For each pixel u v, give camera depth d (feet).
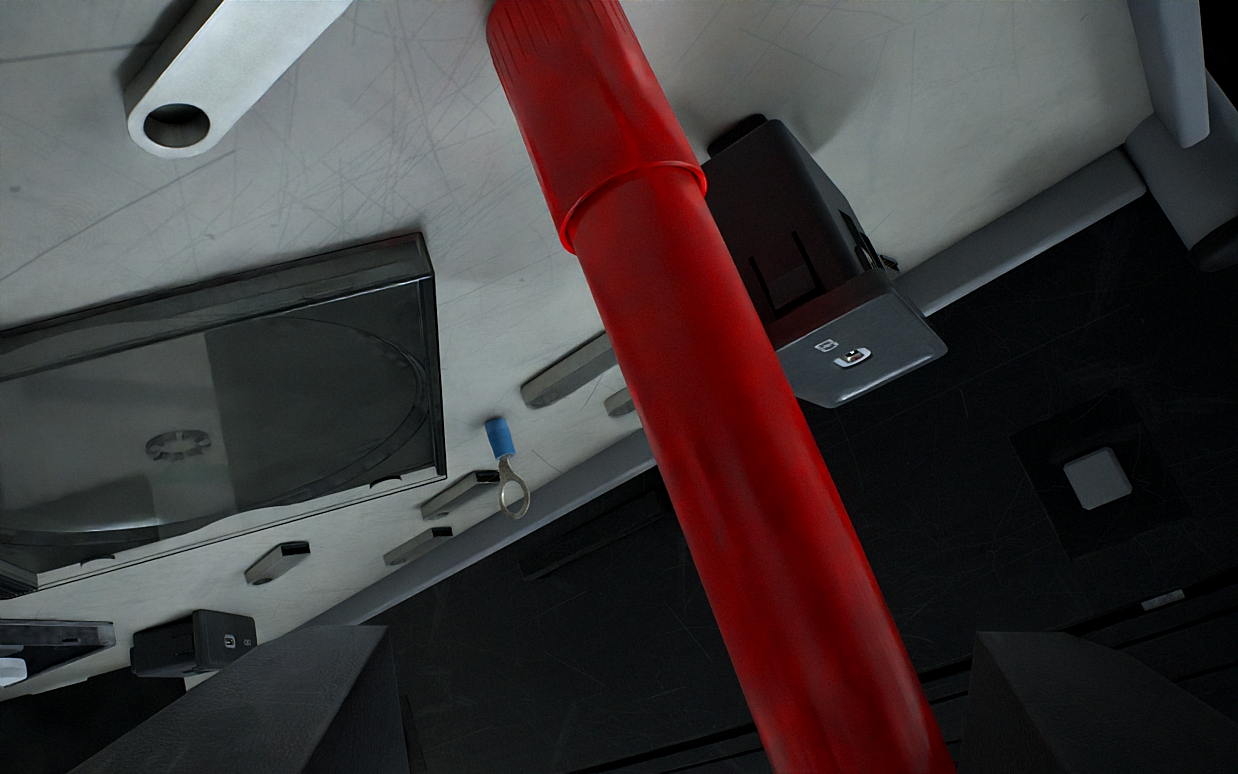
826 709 0.243
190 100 0.328
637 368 0.297
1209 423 1.174
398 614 2.441
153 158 0.373
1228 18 1.154
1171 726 0.234
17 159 0.345
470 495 1.011
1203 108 0.571
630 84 0.319
